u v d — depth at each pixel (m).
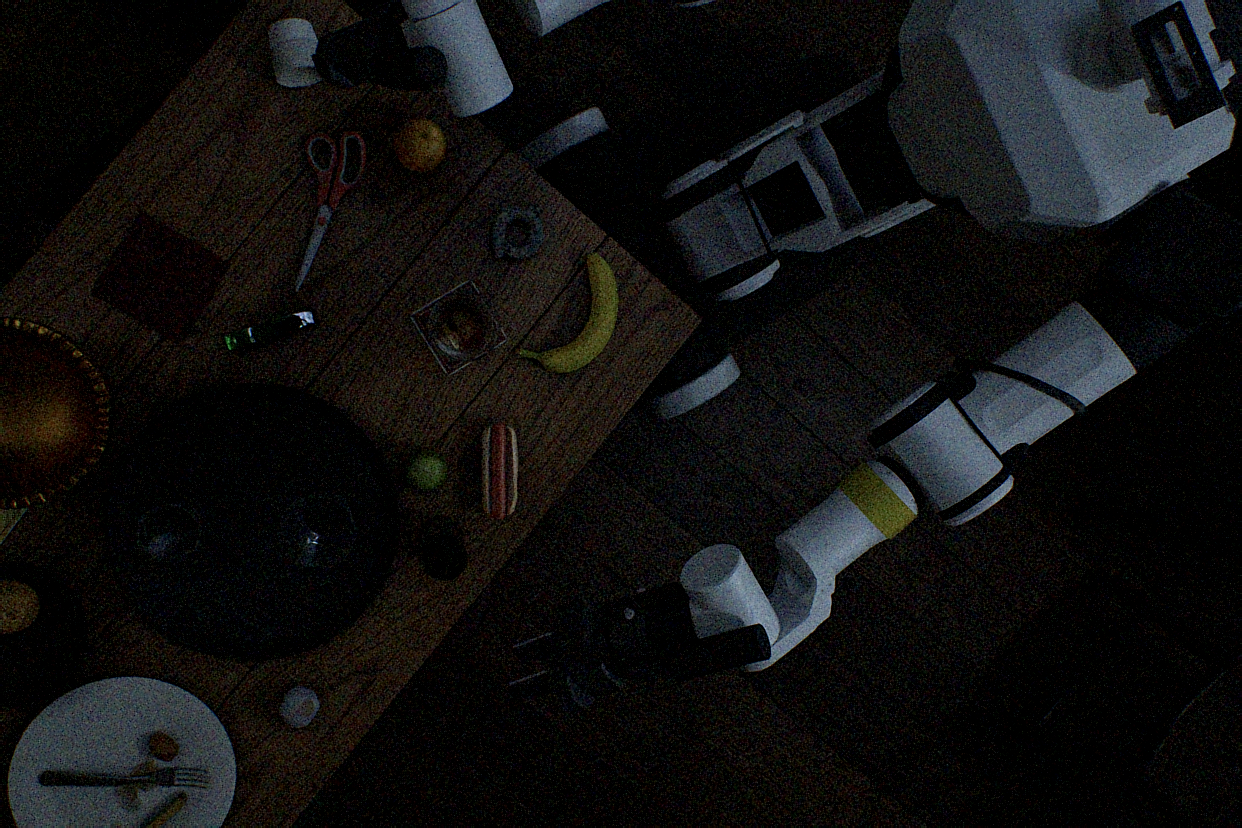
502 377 1.474
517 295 1.468
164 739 1.420
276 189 1.401
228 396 1.403
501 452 1.447
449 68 1.051
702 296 2.096
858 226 1.412
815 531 1.076
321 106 1.401
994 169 1.036
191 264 1.389
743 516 2.332
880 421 1.084
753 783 2.395
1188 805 2.059
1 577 1.371
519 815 2.308
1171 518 2.185
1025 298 2.398
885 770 2.448
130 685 1.414
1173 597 2.532
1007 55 0.968
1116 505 2.344
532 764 2.302
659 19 2.200
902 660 2.430
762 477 2.331
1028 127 0.984
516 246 1.442
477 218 1.449
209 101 1.377
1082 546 2.480
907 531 2.402
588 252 1.479
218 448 1.414
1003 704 2.483
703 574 1.050
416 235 1.437
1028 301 2.400
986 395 1.072
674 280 2.061
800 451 2.341
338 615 1.457
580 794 2.327
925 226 2.341
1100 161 0.974
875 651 2.416
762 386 2.312
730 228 1.555
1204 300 0.988
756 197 1.565
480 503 1.485
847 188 1.485
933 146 1.134
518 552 2.253
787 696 2.390
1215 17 0.977
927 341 2.368
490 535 1.492
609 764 2.332
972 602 2.446
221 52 1.374
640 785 2.349
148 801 1.441
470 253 1.451
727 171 1.622
